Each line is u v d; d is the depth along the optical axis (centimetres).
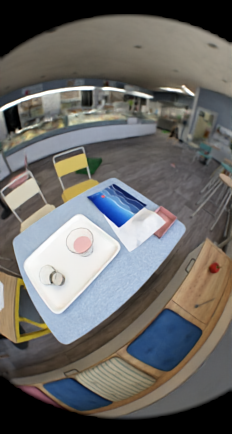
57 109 333.3
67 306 29.7
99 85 329.2
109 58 109.8
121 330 72.1
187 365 22.6
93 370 22.4
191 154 358.3
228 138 292.5
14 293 34.8
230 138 285.2
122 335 58.4
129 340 44.0
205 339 35.2
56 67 93.2
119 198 67.0
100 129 311.8
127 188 73.3
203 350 27.4
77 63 108.8
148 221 52.8
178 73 159.7
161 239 52.1
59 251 44.5
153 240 51.6
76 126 262.6
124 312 84.0
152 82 329.5
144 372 24.0
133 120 367.5
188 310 52.0
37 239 46.7
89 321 28.9
